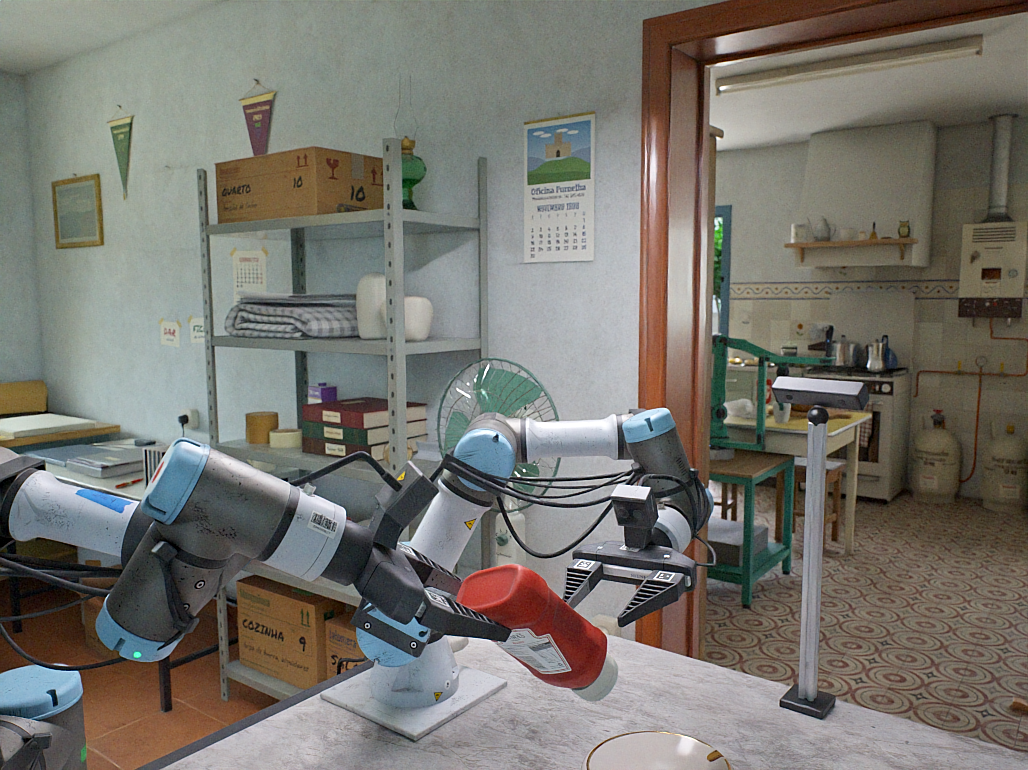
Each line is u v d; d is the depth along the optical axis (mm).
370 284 2436
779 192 6233
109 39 3615
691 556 2413
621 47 2198
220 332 3382
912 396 5812
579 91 2285
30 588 3952
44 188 4151
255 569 2672
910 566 4219
